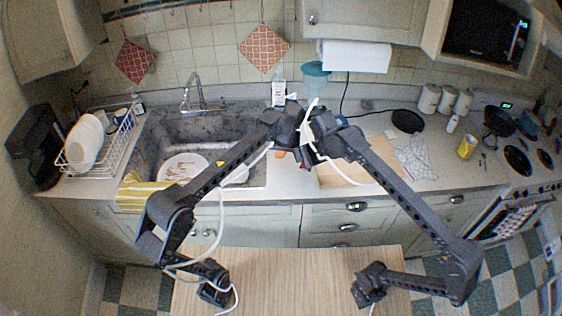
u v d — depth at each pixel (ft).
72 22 2.547
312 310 2.822
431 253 5.649
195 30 3.657
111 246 4.720
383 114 4.348
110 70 3.994
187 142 4.708
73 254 4.330
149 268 5.561
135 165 3.698
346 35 2.838
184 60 4.023
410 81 4.364
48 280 3.365
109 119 4.447
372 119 4.254
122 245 4.640
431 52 2.649
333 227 4.089
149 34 3.615
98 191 3.335
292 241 4.338
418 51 3.909
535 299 4.056
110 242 4.575
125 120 3.925
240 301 2.908
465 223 4.365
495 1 1.945
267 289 3.011
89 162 3.389
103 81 4.136
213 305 2.865
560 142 3.891
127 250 4.810
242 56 4.041
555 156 3.657
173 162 4.442
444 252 1.474
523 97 4.264
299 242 4.375
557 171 3.363
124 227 4.020
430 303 4.824
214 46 3.883
